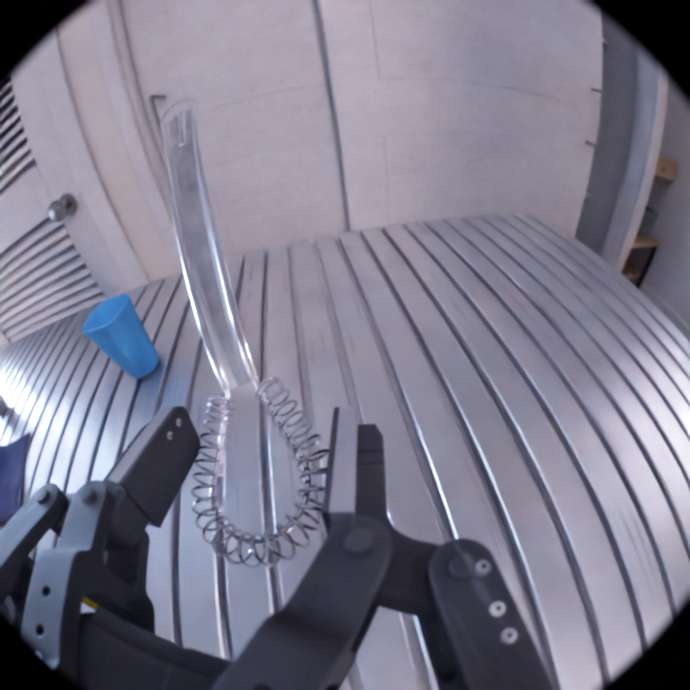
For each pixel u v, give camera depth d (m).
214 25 0.291
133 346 0.302
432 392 0.274
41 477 0.236
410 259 0.445
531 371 0.272
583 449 0.203
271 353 0.338
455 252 0.459
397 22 0.316
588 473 0.187
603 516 0.161
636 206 0.619
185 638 0.136
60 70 0.210
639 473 0.169
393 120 0.468
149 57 0.300
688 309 0.952
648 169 0.511
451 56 0.368
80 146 0.342
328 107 0.462
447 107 0.452
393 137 0.493
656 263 1.140
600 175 0.744
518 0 0.243
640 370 0.241
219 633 0.143
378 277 0.419
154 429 0.078
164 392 0.318
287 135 0.491
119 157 0.400
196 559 0.185
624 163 0.606
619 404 0.222
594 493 0.175
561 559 0.147
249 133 0.473
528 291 0.361
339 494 0.057
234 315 0.107
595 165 0.746
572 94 0.399
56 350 0.426
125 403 0.310
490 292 0.368
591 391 0.240
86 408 0.311
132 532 0.059
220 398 0.102
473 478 0.211
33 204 0.384
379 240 0.501
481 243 0.464
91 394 0.329
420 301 0.370
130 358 0.305
